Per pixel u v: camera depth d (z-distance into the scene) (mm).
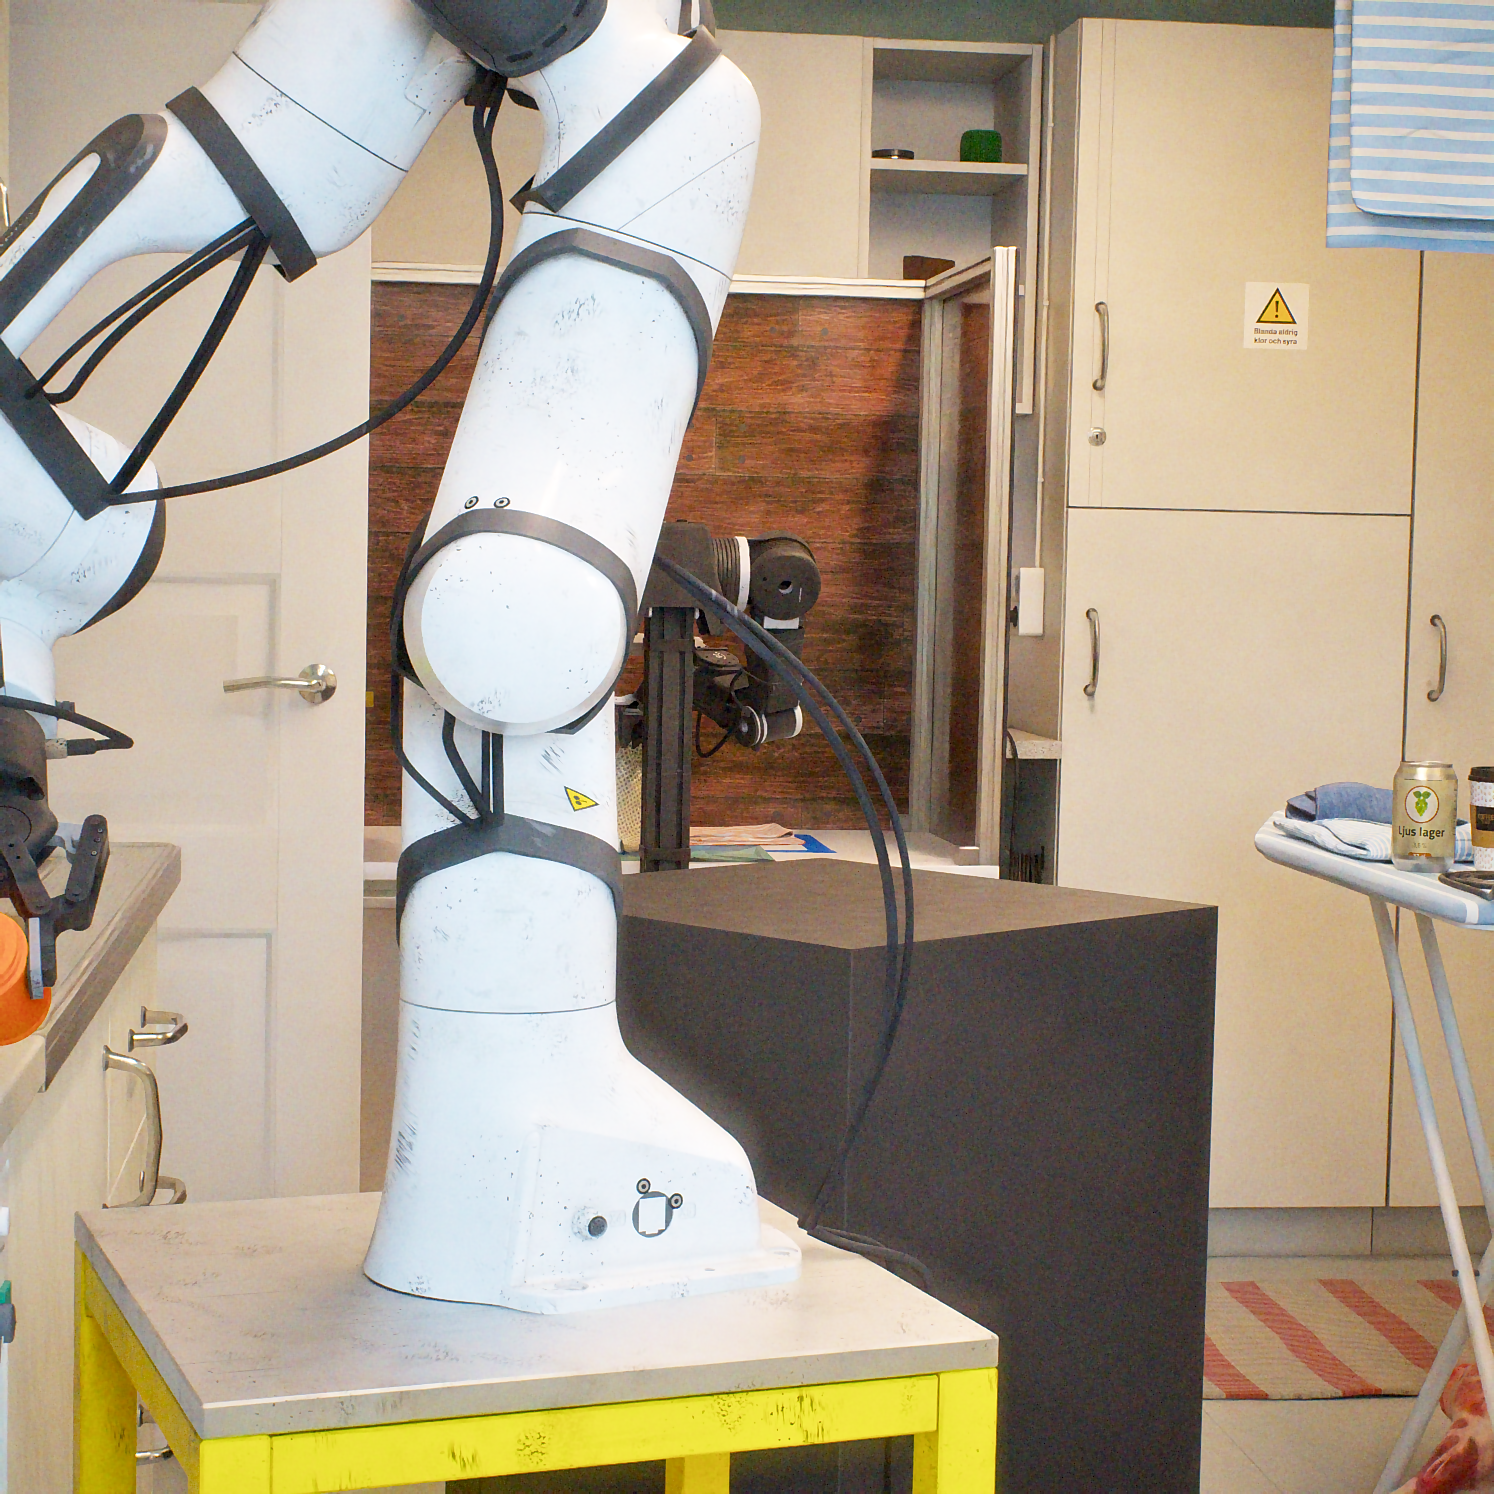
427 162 4841
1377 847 3089
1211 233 4762
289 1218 1561
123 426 3639
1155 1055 2668
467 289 4472
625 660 1382
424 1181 1411
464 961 1400
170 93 3617
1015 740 4770
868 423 4573
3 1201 1666
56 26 3595
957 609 4410
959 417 4412
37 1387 1861
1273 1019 4869
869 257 5278
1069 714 4788
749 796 4589
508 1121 1394
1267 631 4821
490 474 1363
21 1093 1584
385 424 4470
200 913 3688
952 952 2452
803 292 4514
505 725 1346
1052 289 4892
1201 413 4781
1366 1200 4912
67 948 2059
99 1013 2232
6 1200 1680
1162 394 4770
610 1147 1413
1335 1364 4271
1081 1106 2593
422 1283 1402
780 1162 2427
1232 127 4754
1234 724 4825
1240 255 4770
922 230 5287
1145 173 4741
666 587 3845
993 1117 2505
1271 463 4802
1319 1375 4208
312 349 3656
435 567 1333
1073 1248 2598
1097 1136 2613
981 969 2481
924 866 4090
